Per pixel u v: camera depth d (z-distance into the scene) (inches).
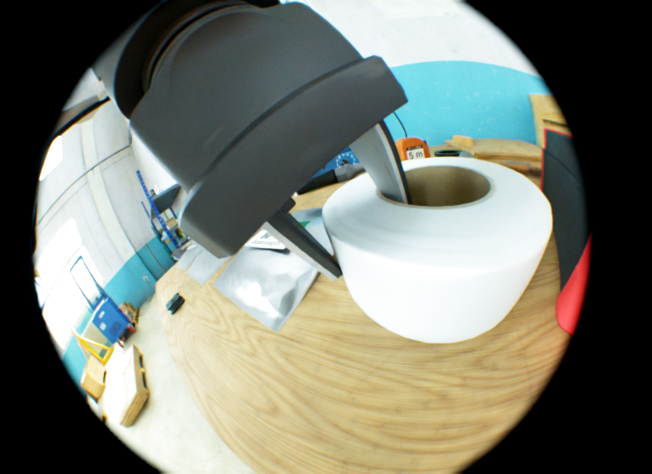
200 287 7.76
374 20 7.34
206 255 10.01
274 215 2.33
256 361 3.13
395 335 2.61
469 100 9.92
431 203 4.69
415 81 13.06
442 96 12.36
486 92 6.78
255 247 7.32
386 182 3.34
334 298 4.16
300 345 3.26
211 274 8.53
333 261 3.42
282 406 1.97
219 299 6.07
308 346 3.17
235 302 5.46
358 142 2.95
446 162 3.76
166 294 9.04
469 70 6.19
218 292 6.60
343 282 4.54
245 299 5.43
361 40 11.39
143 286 102.02
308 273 5.03
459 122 13.36
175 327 5.17
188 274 10.43
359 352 2.63
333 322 3.52
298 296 4.58
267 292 5.00
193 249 14.30
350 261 2.56
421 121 16.86
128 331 56.73
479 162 2.81
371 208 3.13
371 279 2.26
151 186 99.44
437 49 6.86
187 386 2.44
